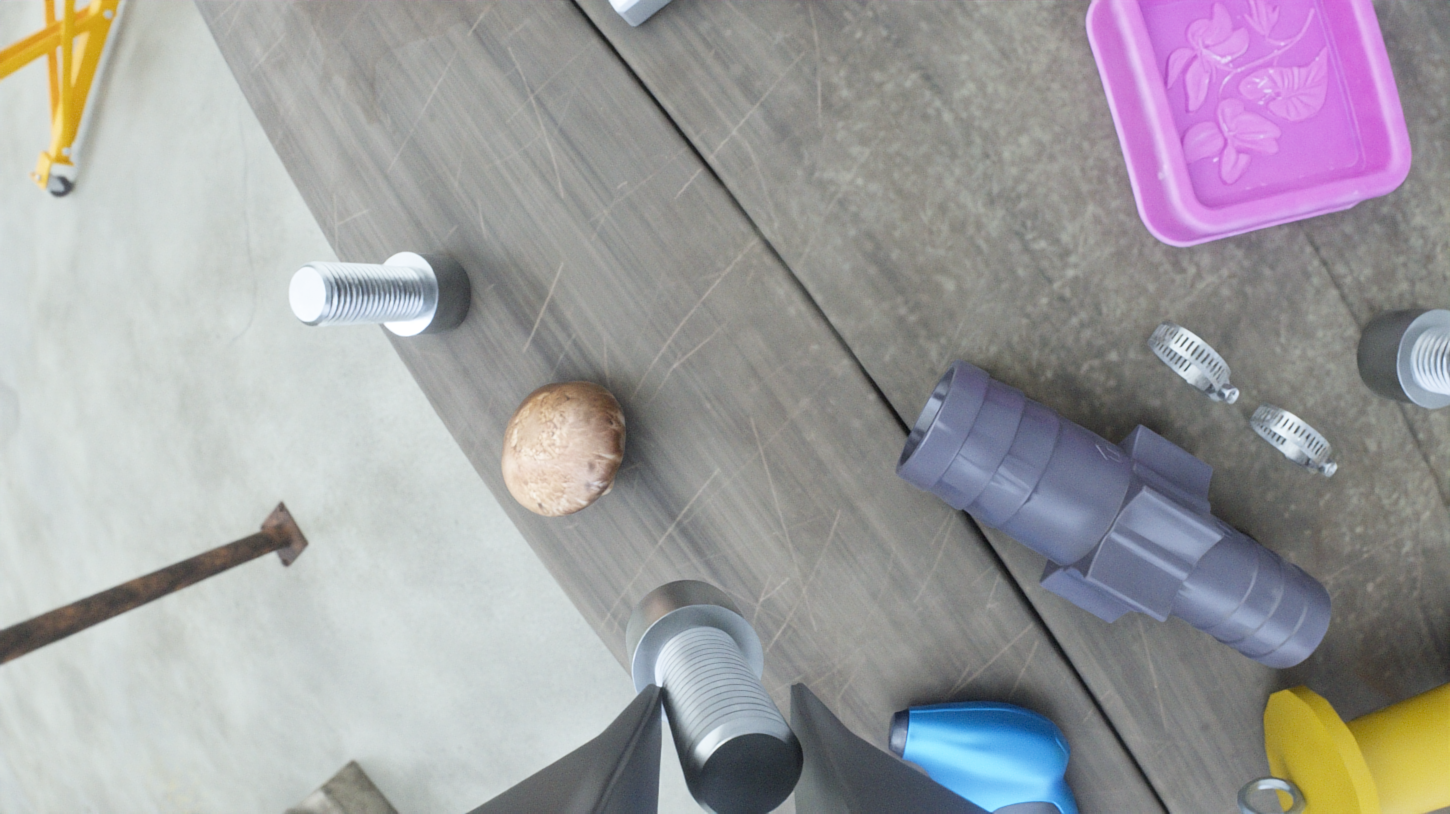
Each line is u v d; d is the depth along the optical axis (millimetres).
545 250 226
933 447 165
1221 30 157
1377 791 145
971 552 211
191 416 1441
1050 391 197
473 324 237
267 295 1314
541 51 214
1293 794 164
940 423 164
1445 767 138
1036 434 163
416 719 1417
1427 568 175
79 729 1951
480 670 1340
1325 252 170
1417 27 149
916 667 221
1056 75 180
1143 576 156
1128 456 166
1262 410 171
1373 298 168
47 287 1545
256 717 1585
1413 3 148
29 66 1446
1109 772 212
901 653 222
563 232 223
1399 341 152
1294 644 154
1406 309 159
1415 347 150
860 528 217
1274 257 174
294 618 1461
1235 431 185
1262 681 194
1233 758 200
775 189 205
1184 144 166
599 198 218
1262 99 159
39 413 1652
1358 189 146
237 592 1504
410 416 1269
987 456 162
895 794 78
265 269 1305
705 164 214
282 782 1615
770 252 210
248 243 1306
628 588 241
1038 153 186
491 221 229
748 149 205
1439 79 150
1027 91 183
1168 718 204
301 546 1402
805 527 222
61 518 1707
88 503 1642
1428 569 175
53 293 1540
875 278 203
